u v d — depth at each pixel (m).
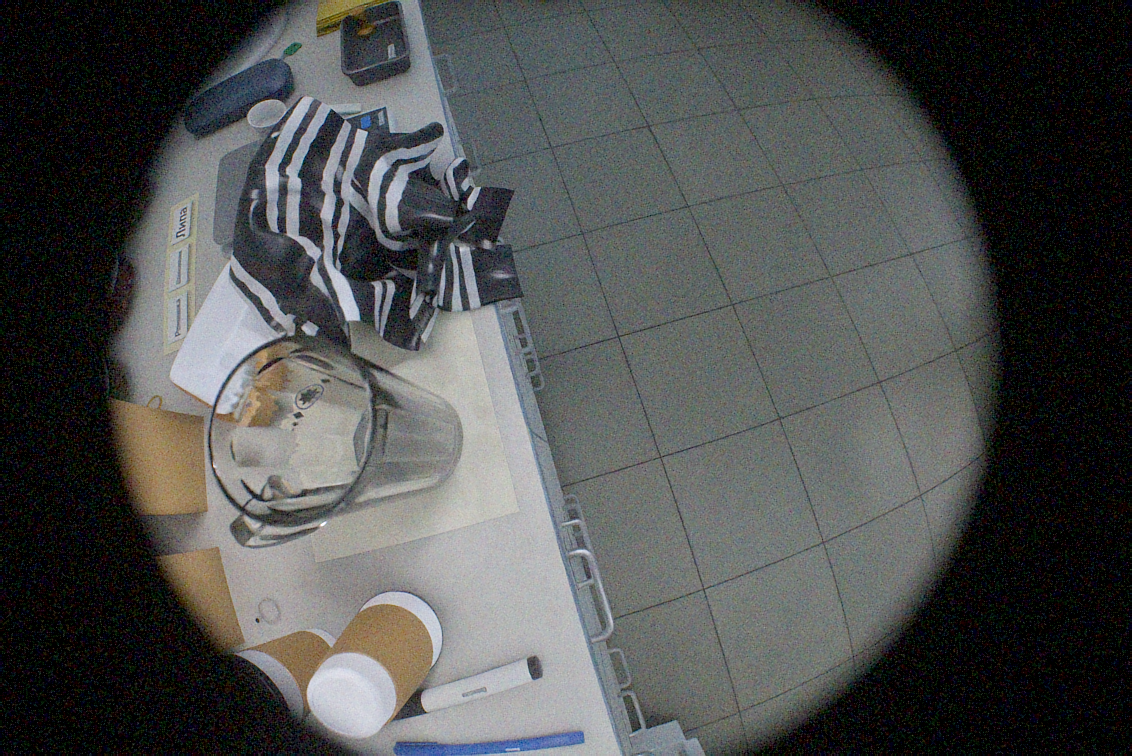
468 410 0.310
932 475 1.111
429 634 0.239
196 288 0.348
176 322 0.338
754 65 1.562
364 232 0.291
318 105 0.295
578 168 1.429
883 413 1.170
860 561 1.060
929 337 1.229
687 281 1.303
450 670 0.262
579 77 1.552
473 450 0.302
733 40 1.607
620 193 1.397
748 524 1.105
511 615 0.272
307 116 0.291
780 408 1.187
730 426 1.179
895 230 1.339
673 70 1.554
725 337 1.250
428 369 0.320
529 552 0.283
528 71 1.569
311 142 0.303
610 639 1.037
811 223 1.350
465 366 0.319
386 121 0.357
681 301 1.285
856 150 1.436
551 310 1.290
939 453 1.128
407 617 0.235
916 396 1.180
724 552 1.087
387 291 0.275
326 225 0.296
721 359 1.232
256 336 0.307
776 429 1.171
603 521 1.121
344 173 0.329
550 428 1.193
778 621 1.030
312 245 0.289
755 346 1.240
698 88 1.525
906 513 1.087
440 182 0.343
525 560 0.282
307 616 0.273
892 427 1.158
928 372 1.198
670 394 1.209
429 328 0.304
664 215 1.369
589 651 0.264
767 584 1.059
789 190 1.387
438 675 0.262
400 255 0.299
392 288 0.282
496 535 0.287
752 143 1.446
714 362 1.230
